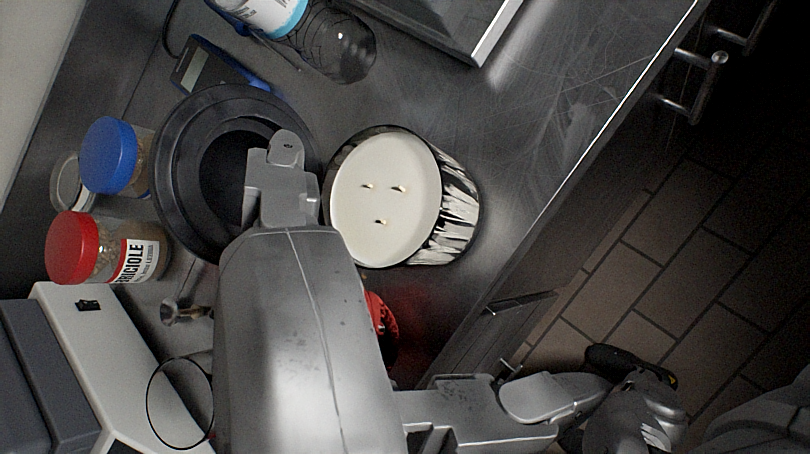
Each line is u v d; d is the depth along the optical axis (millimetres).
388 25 406
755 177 978
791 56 966
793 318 925
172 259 533
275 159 169
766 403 113
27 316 471
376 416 98
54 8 508
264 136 358
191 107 301
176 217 298
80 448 405
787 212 945
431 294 360
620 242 1098
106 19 535
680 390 1010
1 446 355
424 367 357
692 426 993
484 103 352
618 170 560
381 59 406
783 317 933
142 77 602
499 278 347
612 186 604
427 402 124
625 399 665
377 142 308
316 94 442
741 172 991
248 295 105
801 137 945
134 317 560
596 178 482
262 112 338
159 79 582
